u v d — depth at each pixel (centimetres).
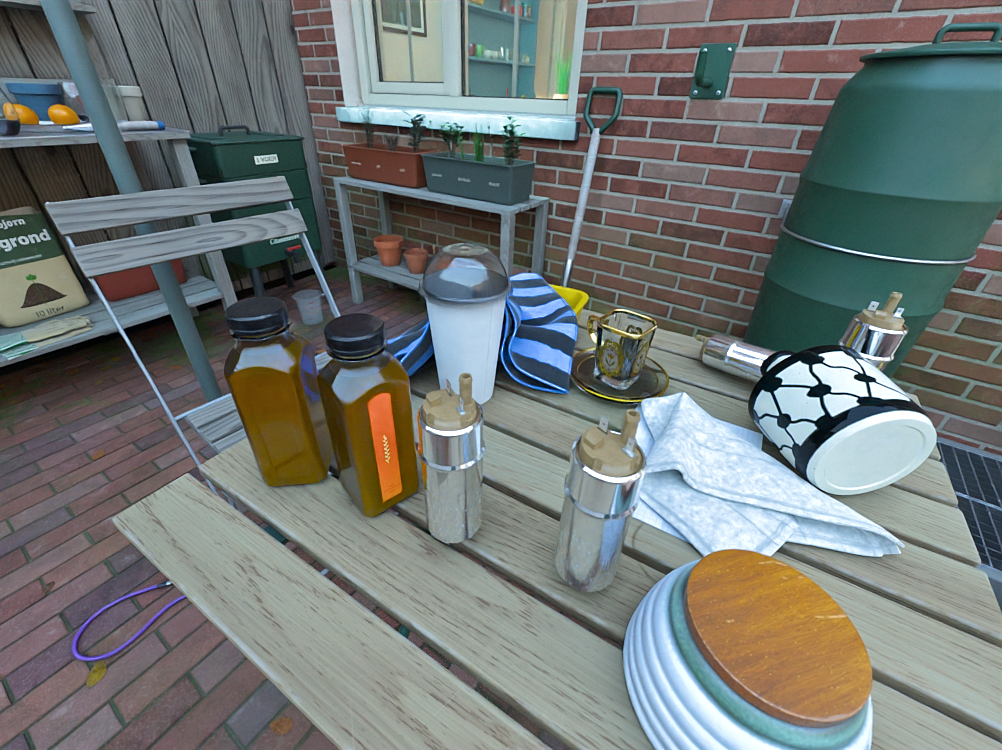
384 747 22.8
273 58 213.3
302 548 33.4
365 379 29.0
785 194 132.8
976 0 98.0
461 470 27.6
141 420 149.2
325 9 201.4
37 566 103.5
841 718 18.2
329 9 200.1
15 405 154.2
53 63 154.9
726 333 160.5
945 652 27.5
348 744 22.8
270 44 210.4
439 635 27.5
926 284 94.4
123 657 87.5
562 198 174.6
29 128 130.2
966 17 99.7
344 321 29.5
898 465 35.8
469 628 28.0
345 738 23.0
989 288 116.3
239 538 33.1
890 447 34.4
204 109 196.2
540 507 37.1
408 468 35.0
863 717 19.3
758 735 19.1
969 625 29.2
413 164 179.4
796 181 130.0
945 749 23.3
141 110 150.6
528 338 49.4
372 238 251.5
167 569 30.8
